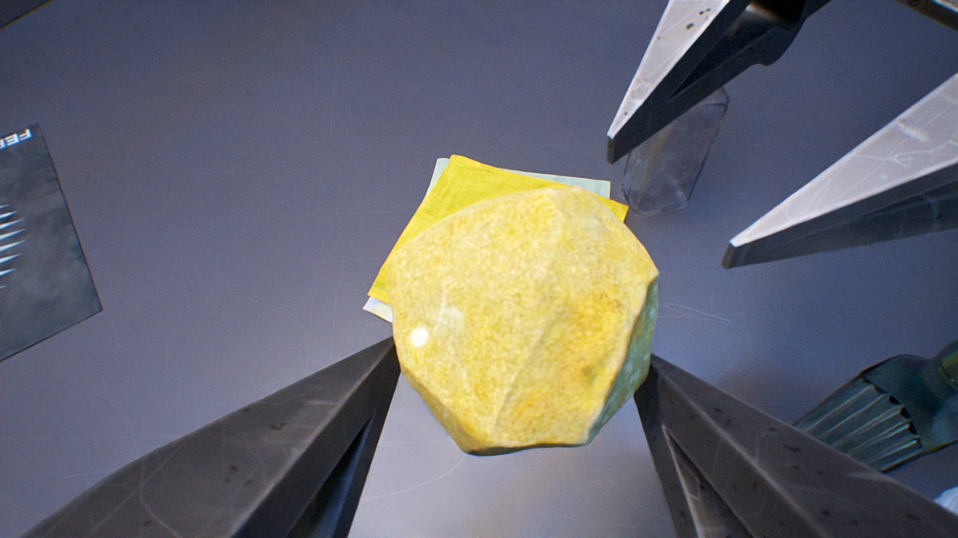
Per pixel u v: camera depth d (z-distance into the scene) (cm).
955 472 30.4
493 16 58.4
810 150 45.2
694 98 13.7
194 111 51.0
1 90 53.9
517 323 8.5
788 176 43.6
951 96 9.4
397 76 52.9
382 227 42.1
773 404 33.0
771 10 15.3
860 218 10.7
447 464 31.6
